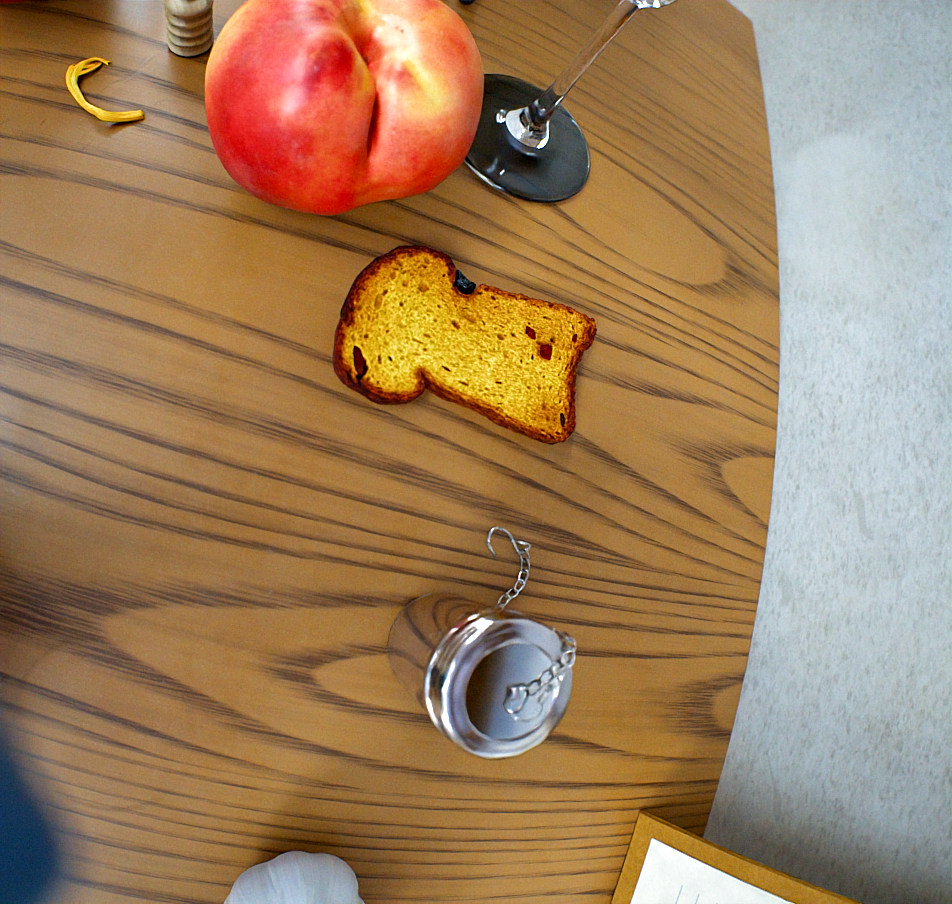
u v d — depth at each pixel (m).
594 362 0.232
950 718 0.155
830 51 0.295
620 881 0.205
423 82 0.135
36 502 0.144
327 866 0.144
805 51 0.321
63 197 0.155
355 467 0.187
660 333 0.250
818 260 0.291
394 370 0.187
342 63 0.119
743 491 0.261
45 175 0.152
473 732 0.129
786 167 0.331
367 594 0.183
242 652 0.164
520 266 0.223
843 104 0.282
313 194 0.151
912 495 0.205
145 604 0.154
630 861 0.206
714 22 0.335
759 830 0.217
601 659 0.216
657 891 0.188
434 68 0.135
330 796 0.168
